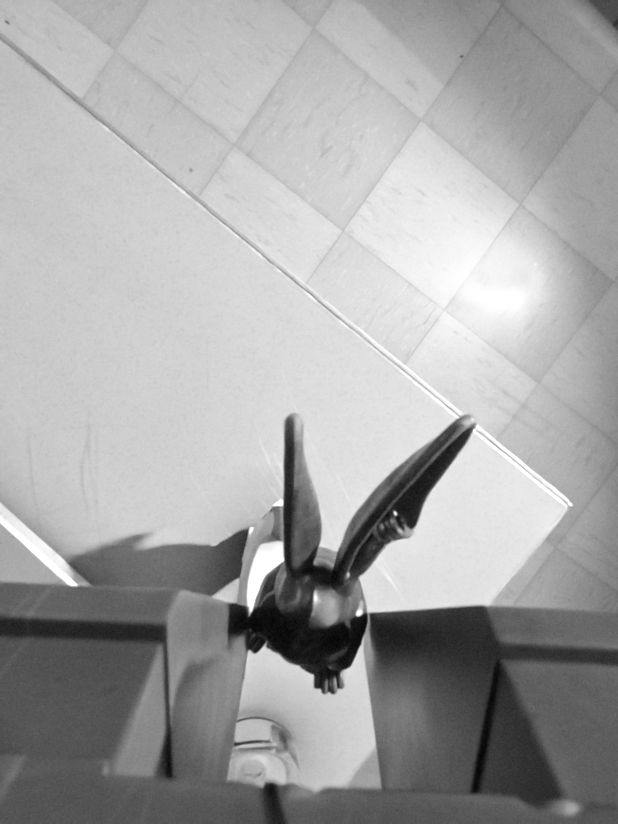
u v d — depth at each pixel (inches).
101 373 12.52
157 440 12.83
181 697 2.18
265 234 47.57
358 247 48.56
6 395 12.36
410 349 50.17
